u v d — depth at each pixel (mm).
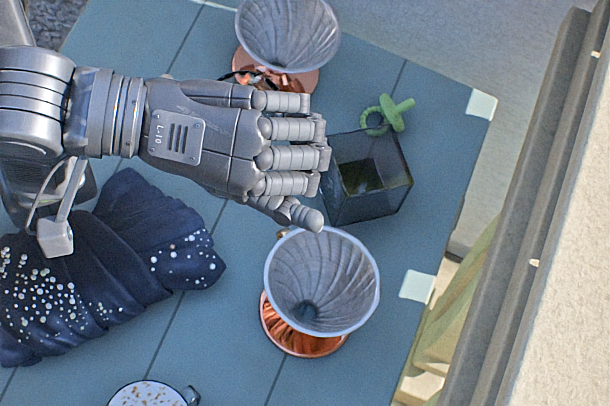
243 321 1295
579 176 924
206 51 1432
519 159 1275
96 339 1257
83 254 1235
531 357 851
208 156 865
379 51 1476
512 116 1616
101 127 859
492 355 1104
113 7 1435
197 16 1450
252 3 1371
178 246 1280
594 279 887
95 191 1172
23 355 1219
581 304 876
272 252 1235
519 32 1469
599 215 912
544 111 1272
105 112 860
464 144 1441
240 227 1342
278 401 1264
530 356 851
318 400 1273
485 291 1169
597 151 937
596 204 916
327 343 1296
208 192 1353
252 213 1352
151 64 1411
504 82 1562
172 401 1142
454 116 1455
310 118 887
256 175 862
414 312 1336
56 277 1215
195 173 875
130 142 868
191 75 1414
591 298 880
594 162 932
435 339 1656
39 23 1827
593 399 846
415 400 1791
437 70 1594
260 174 864
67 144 869
